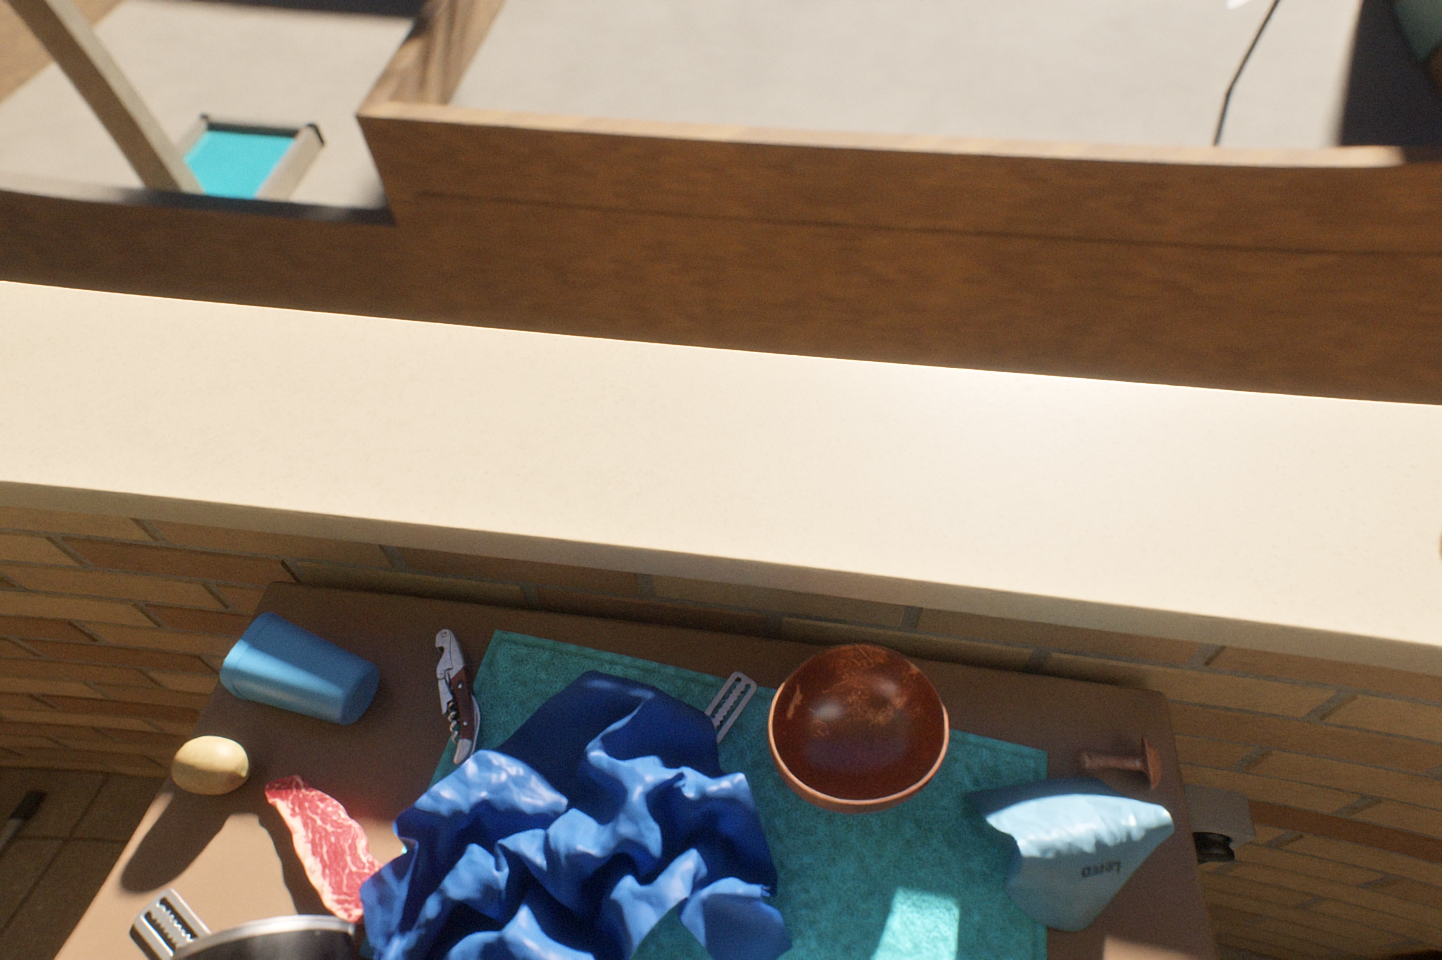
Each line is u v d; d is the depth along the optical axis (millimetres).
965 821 662
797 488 704
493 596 817
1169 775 682
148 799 1571
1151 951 615
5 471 739
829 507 692
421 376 790
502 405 767
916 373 774
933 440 729
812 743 686
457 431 750
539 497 707
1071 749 695
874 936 619
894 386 766
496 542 698
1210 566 653
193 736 724
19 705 1304
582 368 790
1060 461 712
